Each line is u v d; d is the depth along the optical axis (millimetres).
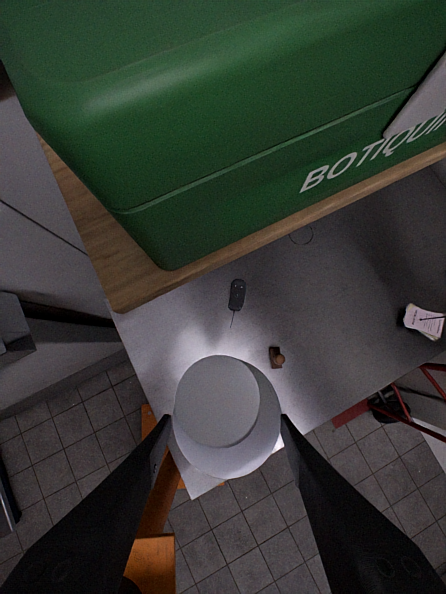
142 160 63
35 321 524
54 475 1333
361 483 1357
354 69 69
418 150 159
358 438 1400
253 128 72
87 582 58
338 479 89
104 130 52
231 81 55
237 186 96
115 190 69
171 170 72
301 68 61
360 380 589
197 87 53
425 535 1316
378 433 1407
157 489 864
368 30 60
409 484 1361
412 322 598
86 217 160
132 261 155
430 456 1390
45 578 56
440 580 57
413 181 693
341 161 119
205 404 105
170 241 111
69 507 1306
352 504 77
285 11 52
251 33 51
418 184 691
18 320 413
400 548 63
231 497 1332
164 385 578
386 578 57
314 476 91
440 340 611
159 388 577
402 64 77
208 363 116
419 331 607
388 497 1347
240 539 1296
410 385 1300
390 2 57
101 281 152
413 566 59
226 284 626
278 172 101
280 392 581
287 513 1323
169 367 586
